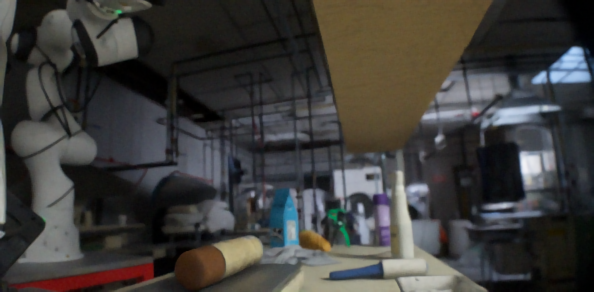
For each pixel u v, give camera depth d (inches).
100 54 24.81
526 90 119.16
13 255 7.44
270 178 321.62
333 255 43.50
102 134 136.51
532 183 126.02
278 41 109.25
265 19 103.49
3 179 7.57
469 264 189.92
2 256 7.25
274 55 105.79
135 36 26.48
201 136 228.41
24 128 28.02
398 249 35.59
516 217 114.58
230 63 110.57
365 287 24.47
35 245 28.54
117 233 94.69
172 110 118.68
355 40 18.79
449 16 16.05
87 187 96.91
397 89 26.82
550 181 123.44
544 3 85.50
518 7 90.89
